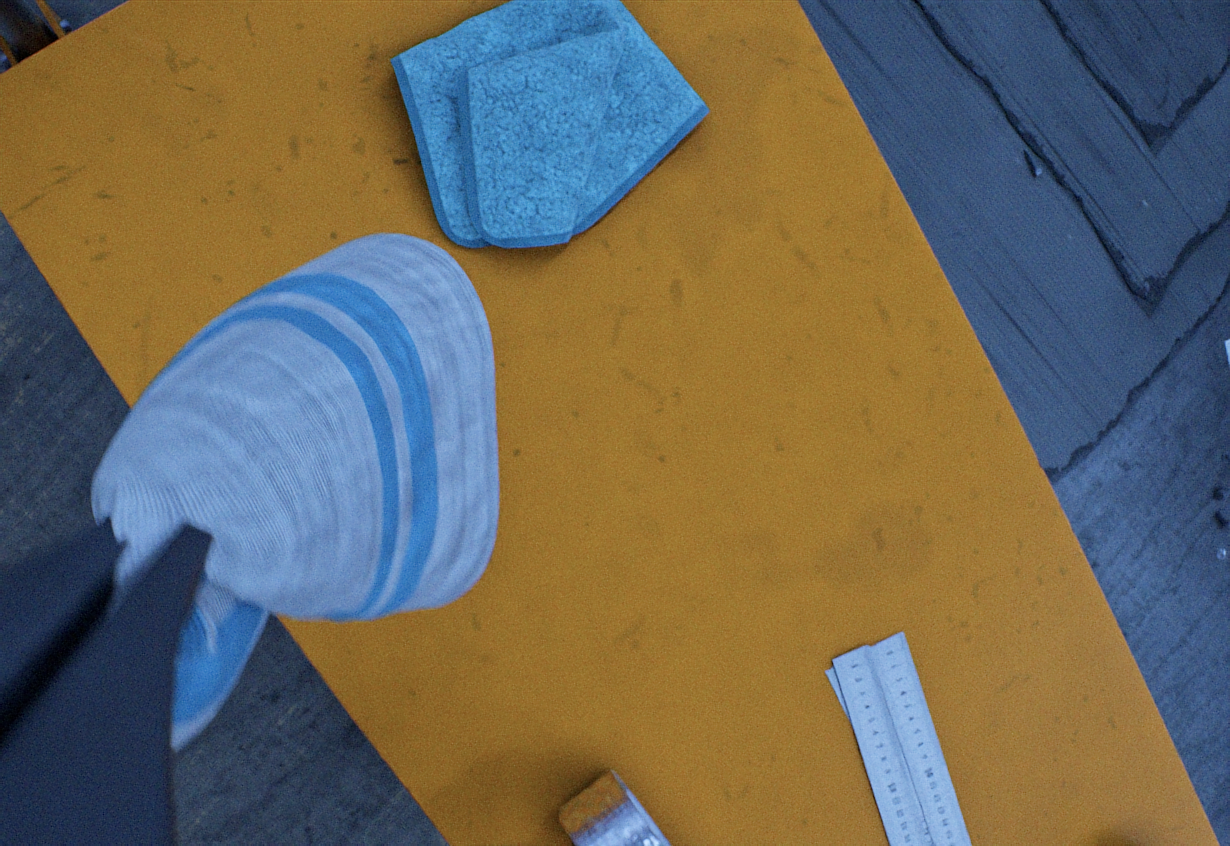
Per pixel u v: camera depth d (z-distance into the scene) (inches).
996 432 25.92
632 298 22.81
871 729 25.64
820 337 24.23
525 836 23.39
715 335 23.47
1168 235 51.22
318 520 5.45
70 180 19.12
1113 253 50.32
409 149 21.05
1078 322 50.25
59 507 37.76
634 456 23.21
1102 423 51.28
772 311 23.81
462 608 22.43
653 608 23.72
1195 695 55.24
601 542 23.20
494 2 21.21
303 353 6.20
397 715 22.24
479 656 22.65
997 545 26.27
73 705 3.07
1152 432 52.44
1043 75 48.13
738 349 23.67
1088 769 27.96
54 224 19.12
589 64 20.25
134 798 2.95
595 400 22.81
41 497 37.52
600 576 23.27
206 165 19.88
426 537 8.08
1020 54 47.65
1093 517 51.86
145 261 19.74
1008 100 47.70
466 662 22.57
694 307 23.25
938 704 26.26
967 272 48.12
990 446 25.91
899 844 26.29
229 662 5.41
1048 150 48.62
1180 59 50.29
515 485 22.49
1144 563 53.16
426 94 20.19
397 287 8.17
